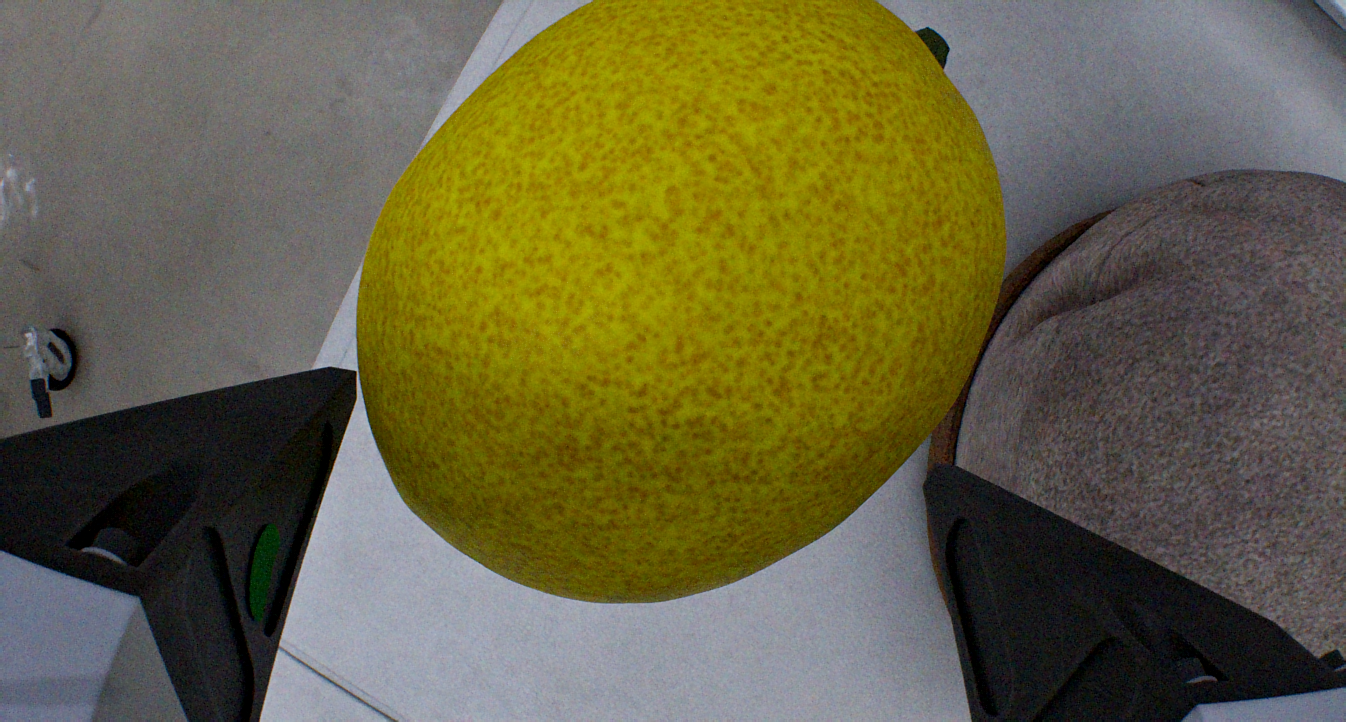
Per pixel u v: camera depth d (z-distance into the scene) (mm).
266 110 1023
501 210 82
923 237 83
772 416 82
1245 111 278
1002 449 205
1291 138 278
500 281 81
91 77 1025
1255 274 160
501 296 81
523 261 80
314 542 301
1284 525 145
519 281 80
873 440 87
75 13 1017
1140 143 281
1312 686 71
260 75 1020
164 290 1046
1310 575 142
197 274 1043
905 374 85
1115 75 279
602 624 300
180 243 1040
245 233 1037
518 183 82
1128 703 74
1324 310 150
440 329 85
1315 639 141
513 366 81
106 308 1051
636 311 77
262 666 81
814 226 78
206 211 1036
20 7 1018
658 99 79
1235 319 159
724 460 84
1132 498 165
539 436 83
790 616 298
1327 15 272
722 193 76
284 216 1033
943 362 88
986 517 109
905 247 82
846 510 97
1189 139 280
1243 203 176
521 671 302
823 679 299
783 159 77
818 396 82
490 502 89
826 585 297
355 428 297
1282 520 145
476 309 82
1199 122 280
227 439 81
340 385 105
